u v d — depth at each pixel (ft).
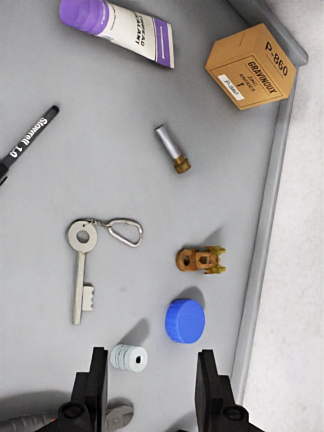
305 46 2.719
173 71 2.134
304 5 2.462
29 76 1.637
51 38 1.709
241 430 0.665
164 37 2.069
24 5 1.645
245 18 2.527
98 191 1.800
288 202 2.460
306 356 2.084
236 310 2.311
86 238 1.747
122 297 1.840
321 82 2.627
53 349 1.621
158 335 1.952
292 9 2.502
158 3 2.102
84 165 1.765
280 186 2.533
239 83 2.299
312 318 2.134
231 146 2.383
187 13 2.230
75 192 1.729
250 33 2.190
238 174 2.405
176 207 2.081
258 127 2.557
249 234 2.430
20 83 1.612
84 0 1.655
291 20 2.570
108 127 1.857
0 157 1.543
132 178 1.921
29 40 1.648
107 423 1.701
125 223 1.858
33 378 1.563
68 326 1.667
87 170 1.773
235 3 2.451
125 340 1.834
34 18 1.668
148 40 1.951
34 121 1.637
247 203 2.438
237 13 2.505
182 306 1.969
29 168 1.611
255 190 2.495
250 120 2.512
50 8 1.716
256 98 2.349
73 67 1.765
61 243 1.673
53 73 1.704
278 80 2.223
